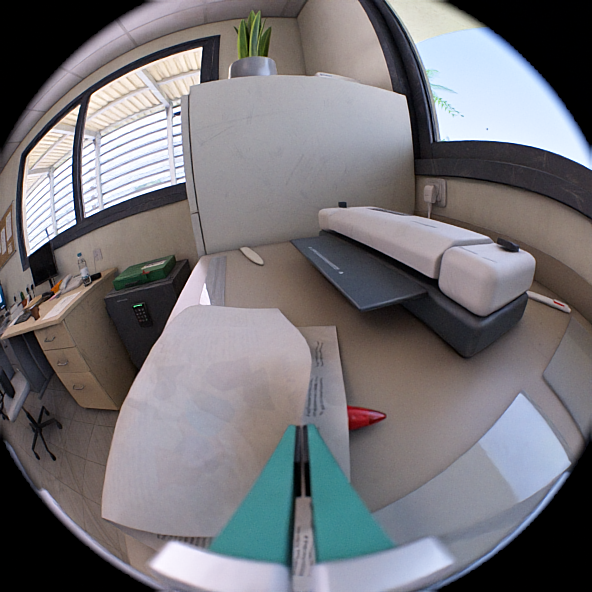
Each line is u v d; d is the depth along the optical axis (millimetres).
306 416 106
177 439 85
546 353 106
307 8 458
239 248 516
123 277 989
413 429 102
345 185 510
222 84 328
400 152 496
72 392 770
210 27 567
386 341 179
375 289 180
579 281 115
